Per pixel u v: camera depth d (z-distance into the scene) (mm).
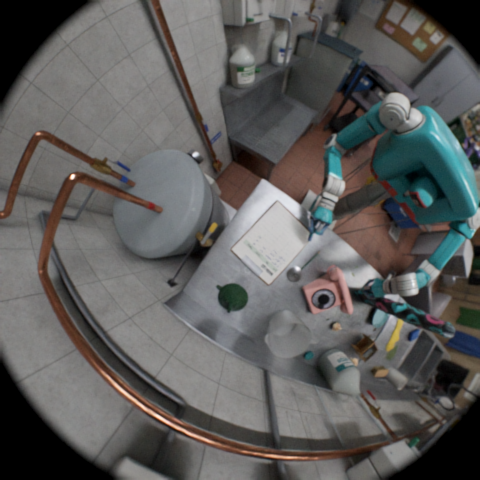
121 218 428
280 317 552
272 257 571
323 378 438
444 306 717
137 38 152
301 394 311
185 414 131
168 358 236
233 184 1531
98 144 326
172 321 364
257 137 1146
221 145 1157
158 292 439
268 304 557
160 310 369
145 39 173
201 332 395
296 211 594
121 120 350
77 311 151
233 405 199
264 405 228
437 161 182
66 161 241
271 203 595
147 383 146
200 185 464
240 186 1529
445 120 713
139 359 183
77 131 223
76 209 357
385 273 1459
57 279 150
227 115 901
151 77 314
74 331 102
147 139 528
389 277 390
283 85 1130
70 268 200
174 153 456
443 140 143
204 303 553
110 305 238
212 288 560
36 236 141
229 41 386
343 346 534
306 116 1190
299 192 1534
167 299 443
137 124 426
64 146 142
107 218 532
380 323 533
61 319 96
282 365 438
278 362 448
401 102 184
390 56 737
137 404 88
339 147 502
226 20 258
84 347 98
